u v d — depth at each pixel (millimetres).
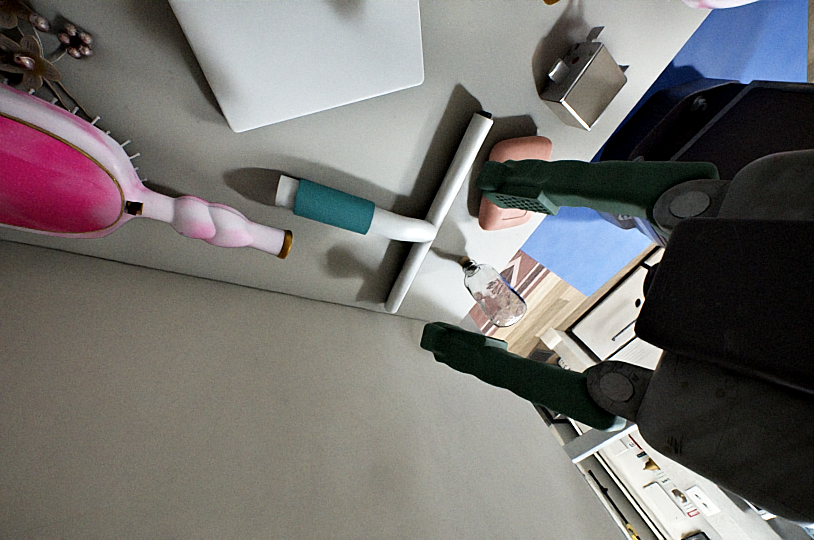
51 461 143
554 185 133
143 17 169
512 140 264
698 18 257
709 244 63
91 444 155
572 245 594
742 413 67
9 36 160
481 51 227
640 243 655
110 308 218
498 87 247
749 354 56
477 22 215
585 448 449
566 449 467
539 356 2617
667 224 95
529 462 296
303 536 166
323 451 208
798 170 69
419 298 385
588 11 230
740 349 57
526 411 364
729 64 433
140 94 189
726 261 61
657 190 102
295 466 192
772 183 72
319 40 183
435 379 330
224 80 183
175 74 188
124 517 140
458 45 220
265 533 159
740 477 65
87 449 152
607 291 2244
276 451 194
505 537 222
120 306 222
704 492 1496
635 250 667
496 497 246
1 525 122
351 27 184
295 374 248
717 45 409
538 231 542
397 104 234
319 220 248
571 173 128
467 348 148
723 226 63
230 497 164
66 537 128
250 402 211
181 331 230
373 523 188
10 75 169
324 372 264
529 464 294
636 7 238
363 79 202
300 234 281
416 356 346
